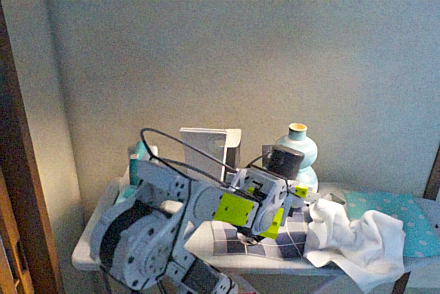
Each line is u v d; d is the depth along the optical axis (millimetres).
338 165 1169
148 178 437
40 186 744
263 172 679
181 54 1013
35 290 841
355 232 847
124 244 401
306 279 1385
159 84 1050
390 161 1163
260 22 977
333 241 878
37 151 920
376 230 818
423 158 1159
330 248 878
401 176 1188
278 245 889
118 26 980
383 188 1208
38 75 916
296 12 966
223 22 976
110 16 969
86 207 1237
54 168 1019
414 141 1132
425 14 969
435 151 1148
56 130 1026
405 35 993
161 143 1133
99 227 425
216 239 900
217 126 1108
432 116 1096
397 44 1003
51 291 842
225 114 1091
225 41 998
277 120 1100
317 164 1167
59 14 966
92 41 997
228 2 954
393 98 1071
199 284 518
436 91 1062
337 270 837
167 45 1002
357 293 1418
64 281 1107
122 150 1143
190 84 1051
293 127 971
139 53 1012
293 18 972
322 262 838
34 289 839
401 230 873
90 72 1035
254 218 594
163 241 422
